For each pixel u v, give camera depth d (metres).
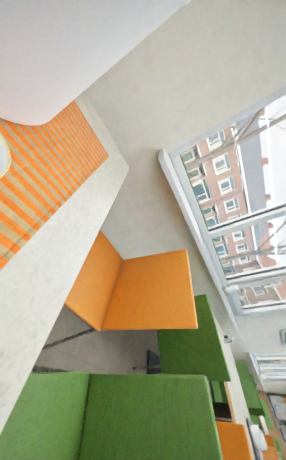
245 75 0.588
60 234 0.273
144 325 0.577
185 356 0.885
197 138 0.790
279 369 3.027
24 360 0.176
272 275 1.372
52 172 0.300
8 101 0.209
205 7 0.503
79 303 0.587
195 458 0.357
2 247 0.191
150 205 0.975
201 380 0.428
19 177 0.239
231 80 0.600
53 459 0.383
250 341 2.140
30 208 0.239
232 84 0.606
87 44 0.181
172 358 0.924
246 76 0.589
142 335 1.671
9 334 0.172
